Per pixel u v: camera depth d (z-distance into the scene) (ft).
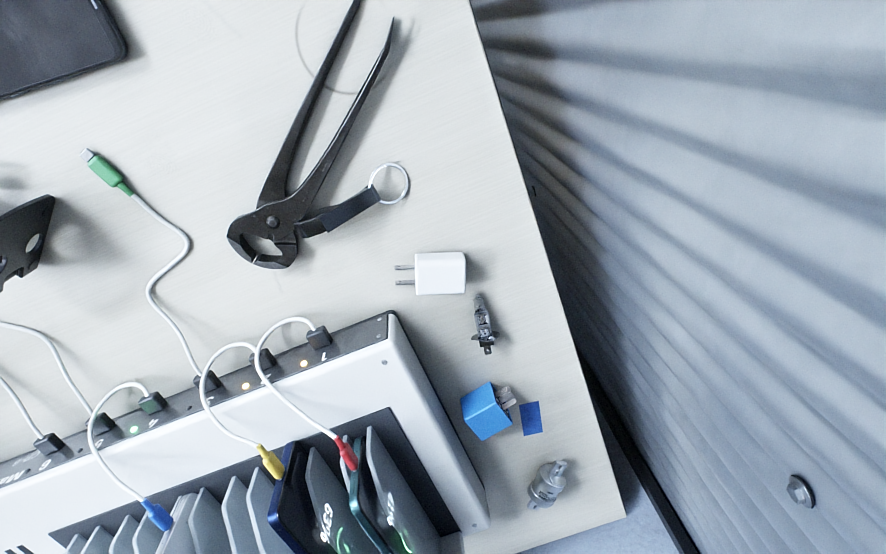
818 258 0.520
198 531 1.298
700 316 0.927
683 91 0.688
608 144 1.021
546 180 1.841
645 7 0.708
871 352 0.506
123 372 1.353
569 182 1.484
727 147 0.606
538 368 1.472
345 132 1.078
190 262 1.222
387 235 1.234
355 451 1.238
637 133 0.905
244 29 1.000
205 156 1.108
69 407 1.391
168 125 1.071
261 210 1.143
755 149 0.553
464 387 1.481
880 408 0.542
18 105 1.028
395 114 1.101
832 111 0.456
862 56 0.382
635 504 1.937
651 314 1.180
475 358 1.435
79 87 1.022
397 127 1.115
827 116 0.461
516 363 1.456
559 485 1.587
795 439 0.715
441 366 1.438
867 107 0.418
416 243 1.251
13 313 1.244
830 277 0.513
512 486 1.703
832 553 0.744
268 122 1.086
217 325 1.310
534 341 1.425
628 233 1.115
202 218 1.173
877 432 0.544
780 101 0.517
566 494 1.747
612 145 1.003
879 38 0.366
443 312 1.353
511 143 1.155
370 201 1.144
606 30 0.831
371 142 1.125
